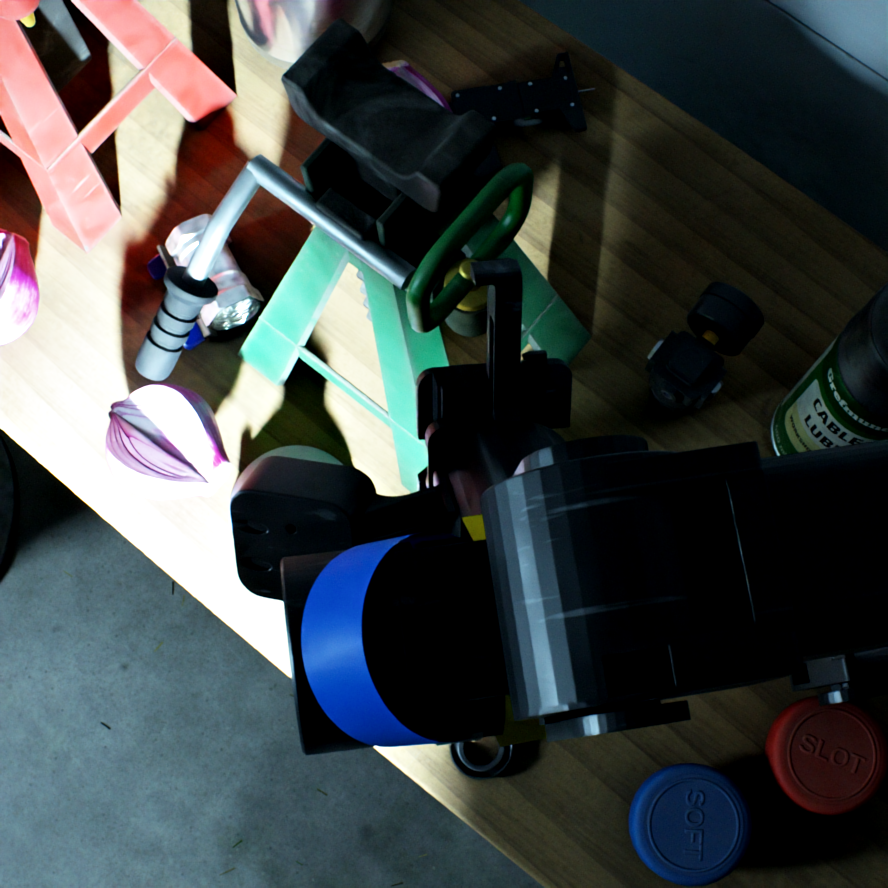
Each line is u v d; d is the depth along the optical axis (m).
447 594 0.348
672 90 1.092
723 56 0.997
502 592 0.310
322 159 0.524
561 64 0.832
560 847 0.693
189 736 1.355
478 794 0.703
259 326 0.720
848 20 0.855
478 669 0.342
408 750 0.710
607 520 0.294
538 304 0.697
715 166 0.809
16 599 1.401
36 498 1.433
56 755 1.351
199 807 1.333
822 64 0.917
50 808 1.335
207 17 0.849
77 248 0.802
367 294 0.597
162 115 0.828
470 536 0.400
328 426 0.765
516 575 0.304
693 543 0.300
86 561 1.411
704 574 0.300
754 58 0.970
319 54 0.497
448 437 0.446
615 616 0.288
